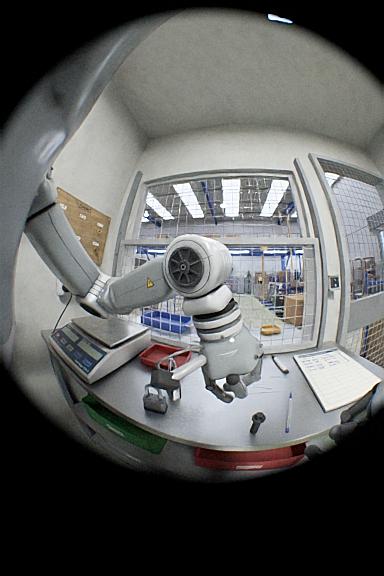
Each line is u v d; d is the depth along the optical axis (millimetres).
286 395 170
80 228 488
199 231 12522
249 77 412
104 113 433
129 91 460
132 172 862
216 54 269
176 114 745
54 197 113
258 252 9998
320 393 124
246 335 124
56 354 158
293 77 316
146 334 428
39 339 176
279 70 302
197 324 127
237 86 497
